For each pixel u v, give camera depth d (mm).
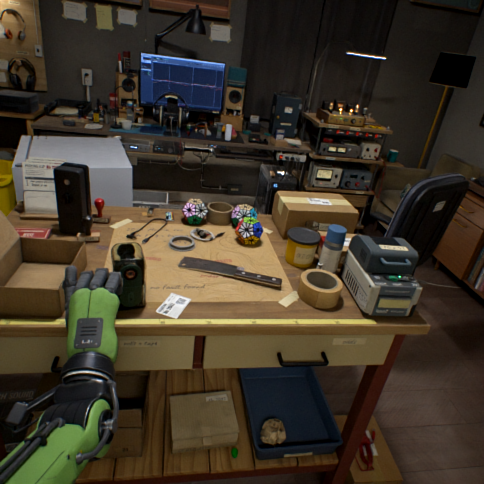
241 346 881
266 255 1124
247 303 912
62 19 2762
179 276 972
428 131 3615
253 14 2906
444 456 1594
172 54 2978
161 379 1390
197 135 2766
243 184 3587
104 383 475
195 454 1162
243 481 1398
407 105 3462
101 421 438
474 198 2582
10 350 788
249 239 1147
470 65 3072
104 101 3065
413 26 3148
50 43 2821
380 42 3141
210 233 1190
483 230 2497
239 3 2883
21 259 924
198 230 1169
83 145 1840
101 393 467
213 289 942
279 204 1269
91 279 580
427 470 1530
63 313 800
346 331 893
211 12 2834
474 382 1995
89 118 2758
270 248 1165
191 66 2801
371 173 3123
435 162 3665
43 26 2765
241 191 3575
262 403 1352
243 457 1174
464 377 2017
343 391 1827
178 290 920
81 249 902
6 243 855
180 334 821
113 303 538
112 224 1170
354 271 980
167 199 3301
